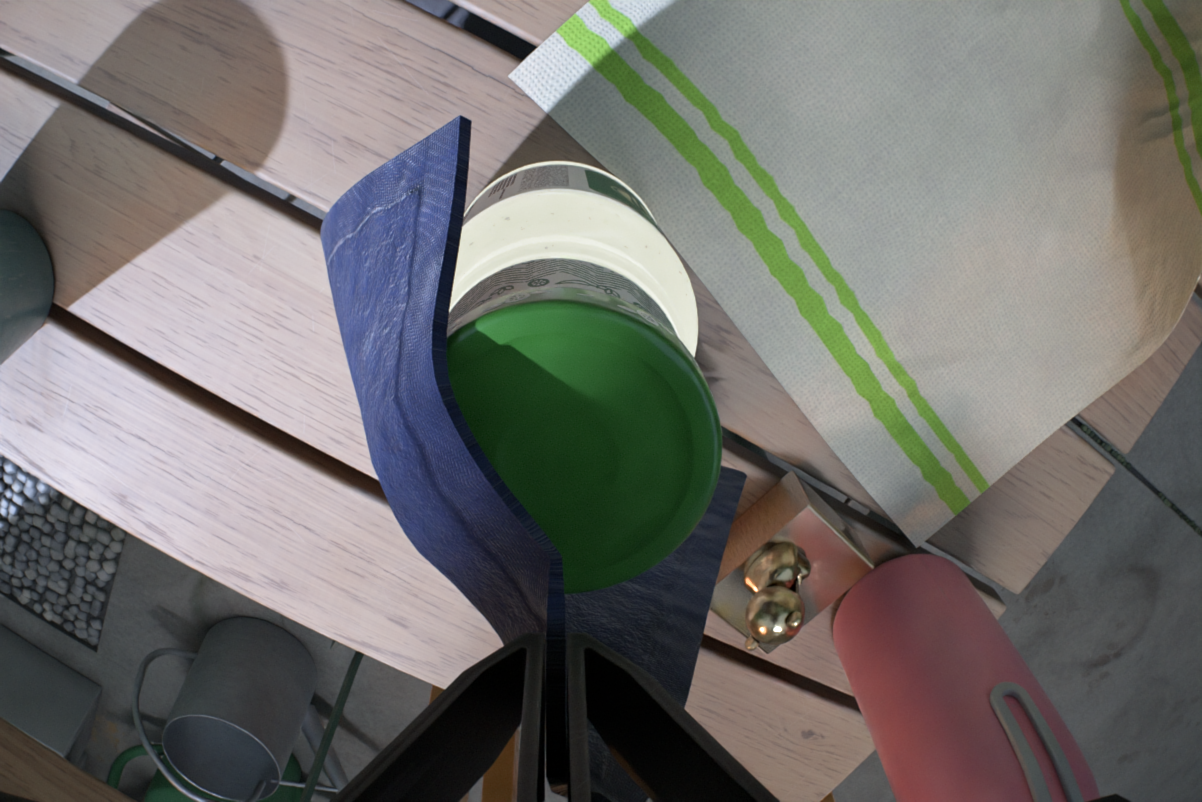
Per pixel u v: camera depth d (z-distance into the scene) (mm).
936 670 282
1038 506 348
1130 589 1298
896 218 289
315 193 286
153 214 286
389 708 1334
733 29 265
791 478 330
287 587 354
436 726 103
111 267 293
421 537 151
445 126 153
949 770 244
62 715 1210
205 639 1232
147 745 1001
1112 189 286
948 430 329
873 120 276
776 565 306
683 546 221
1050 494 346
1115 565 1271
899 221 289
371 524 341
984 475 339
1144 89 263
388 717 1343
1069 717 1427
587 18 264
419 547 154
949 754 249
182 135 275
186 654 1190
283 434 336
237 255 294
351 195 175
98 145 273
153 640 1277
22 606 1257
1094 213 292
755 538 322
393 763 96
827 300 305
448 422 135
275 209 289
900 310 307
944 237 292
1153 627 1344
